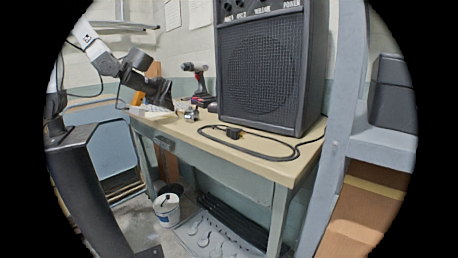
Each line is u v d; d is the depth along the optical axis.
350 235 0.282
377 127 0.272
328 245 0.315
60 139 0.399
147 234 1.086
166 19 1.186
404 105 0.229
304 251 0.344
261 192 0.386
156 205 1.129
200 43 1.018
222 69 0.528
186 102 1.029
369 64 0.498
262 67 0.438
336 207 0.356
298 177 0.300
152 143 1.587
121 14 0.983
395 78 0.229
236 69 0.509
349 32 0.194
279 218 0.370
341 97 0.225
